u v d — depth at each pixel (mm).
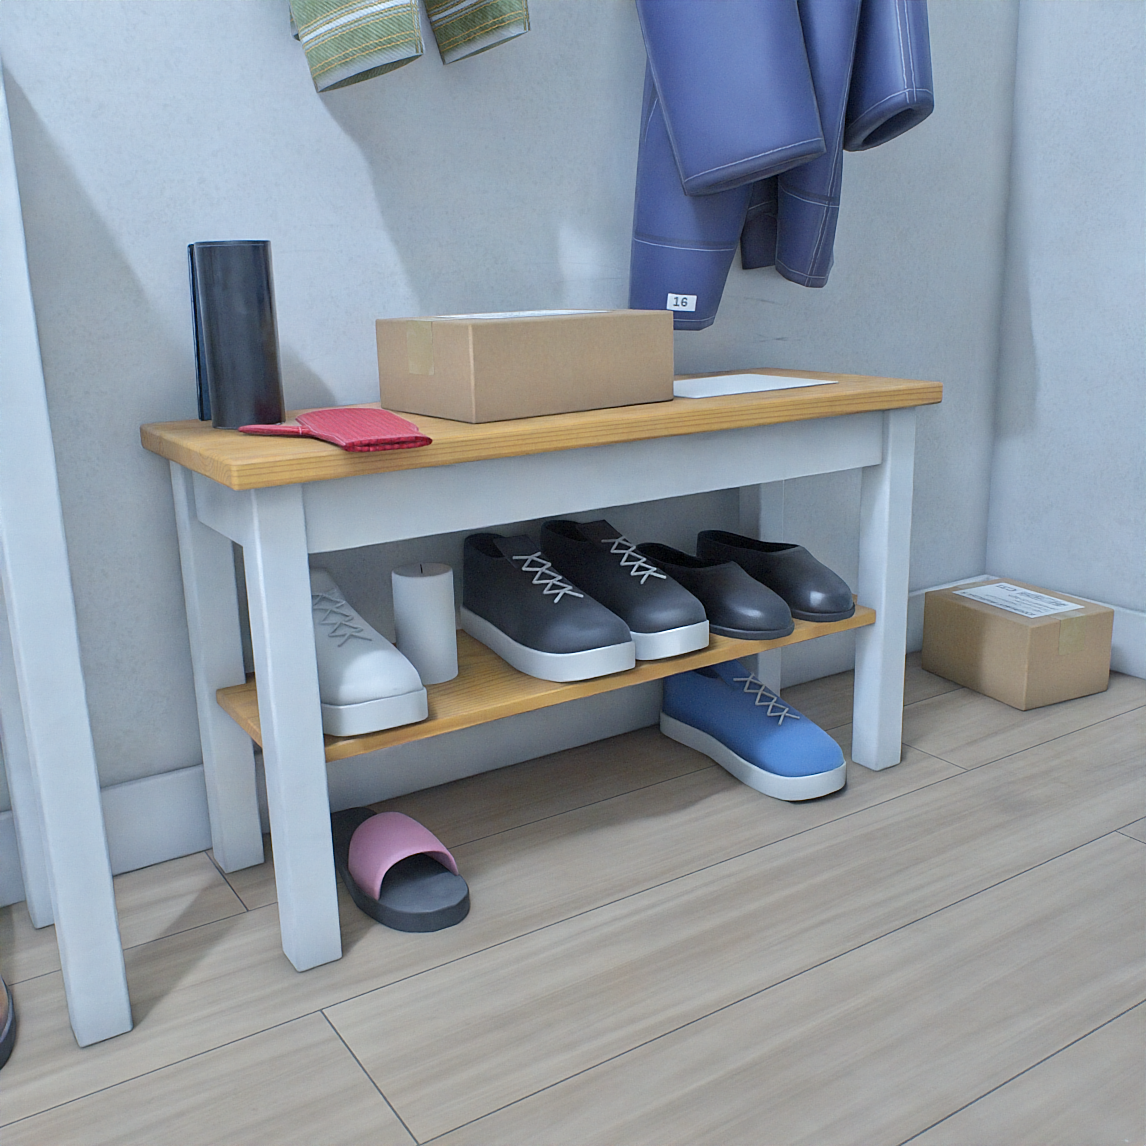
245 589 1242
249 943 1085
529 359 1082
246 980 1028
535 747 1469
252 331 1055
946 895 1133
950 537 1842
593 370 1128
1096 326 1674
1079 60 1633
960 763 1426
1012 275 1777
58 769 889
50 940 1099
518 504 1075
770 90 1202
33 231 1068
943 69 1639
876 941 1061
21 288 812
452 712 1088
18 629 855
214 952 1072
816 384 1299
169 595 1200
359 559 1306
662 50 1239
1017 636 1571
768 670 1575
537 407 1097
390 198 1244
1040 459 1786
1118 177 1612
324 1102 875
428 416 1128
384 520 1006
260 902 1155
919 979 1003
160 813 1225
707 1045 926
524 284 1350
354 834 1164
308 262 1210
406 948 1070
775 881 1168
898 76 1278
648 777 1412
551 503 1094
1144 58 1556
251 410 1069
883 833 1259
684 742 1502
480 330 1045
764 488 1507
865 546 1364
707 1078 889
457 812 1335
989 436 1846
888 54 1280
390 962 1049
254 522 936
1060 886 1143
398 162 1241
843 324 1631
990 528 1884
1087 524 1736
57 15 1045
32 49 1039
